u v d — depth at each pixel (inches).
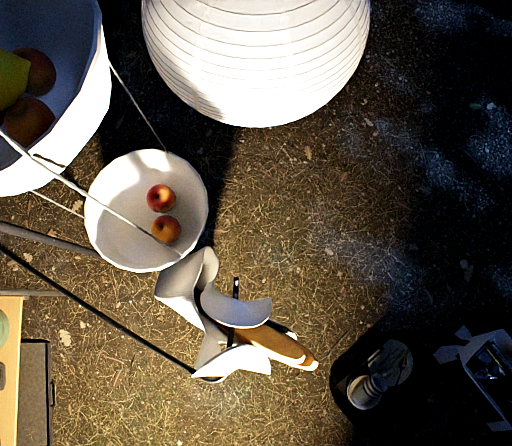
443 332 60.38
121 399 58.22
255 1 17.58
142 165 34.46
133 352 59.78
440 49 71.78
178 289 33.06
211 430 57.46
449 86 70.22
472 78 70.78
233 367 18.64
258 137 67.37
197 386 58.84
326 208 64.64
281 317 61.14
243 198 64.90
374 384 52.61
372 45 71.86
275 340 29.27
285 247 63.31
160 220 33.28
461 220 64.68
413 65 71.07
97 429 57.13
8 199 64.73
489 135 68.28
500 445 56.86
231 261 62.77
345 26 19.61
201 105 23.20
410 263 63.09
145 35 21.87
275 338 29.50
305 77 20.53
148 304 61.34
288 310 61.38
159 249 35.21
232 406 58.25
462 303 61.75
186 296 30.58
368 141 67.44
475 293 62.09
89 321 60.66
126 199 35.79
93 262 62.50
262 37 18.44
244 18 17.94
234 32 18.33
